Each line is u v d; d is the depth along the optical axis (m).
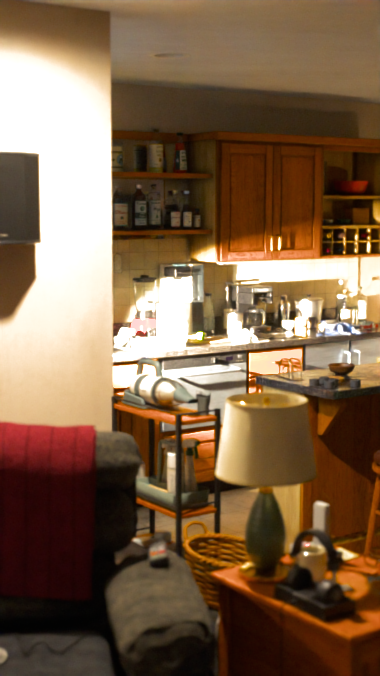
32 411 4.118
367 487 5.221
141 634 2.723
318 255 7.097
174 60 5.498
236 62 5.572
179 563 3.219
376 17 4.272
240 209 6.695
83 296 4.197
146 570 3.150
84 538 3.193
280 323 7.251
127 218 6.466
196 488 4.109
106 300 4.259
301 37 4.765
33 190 3.911
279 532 3.235
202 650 2.712
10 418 4.067
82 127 4.124
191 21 4.360
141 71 5.936
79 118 4.113
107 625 3.343
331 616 2.933
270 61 5.535
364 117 7.655
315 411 4.979
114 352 6.027
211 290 7.017
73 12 4.056
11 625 3.366
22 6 3.936
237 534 5.715
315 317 7.258
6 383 4.044
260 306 7.265
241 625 3.259
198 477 6.347
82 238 4.170
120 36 4.738
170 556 3.273
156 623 2.740
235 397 3.312
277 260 6.974
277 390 5.079
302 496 4.982
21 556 3.163
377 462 4.664
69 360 4.189
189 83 6.498
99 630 3.401
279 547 3.240
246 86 6.656
